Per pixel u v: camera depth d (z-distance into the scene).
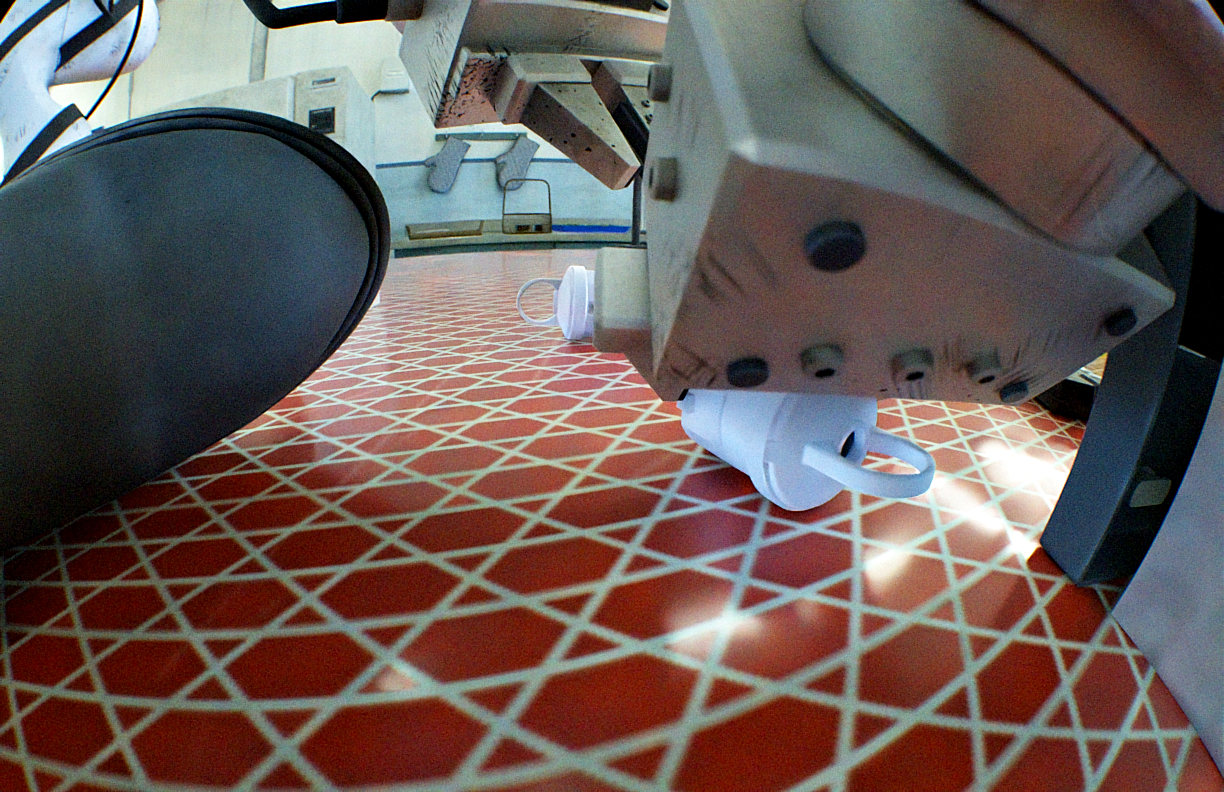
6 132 0.128
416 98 1.924
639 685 0.067
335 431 0.145
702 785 0.051
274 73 1.596
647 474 0.128
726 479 0.126
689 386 0.070
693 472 0.129
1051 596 0.074
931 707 0.057
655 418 0.163
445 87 0.108
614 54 0.121
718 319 0.053
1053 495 0.113
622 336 0.086
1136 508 0.084
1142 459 0.077
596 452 0.139
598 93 0.125
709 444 0.124
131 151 0.060
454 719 0.059
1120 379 0.066
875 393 0.072
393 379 0.194
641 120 0.119
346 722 0.055
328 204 0.093
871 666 0.067
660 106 0.065
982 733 0.050
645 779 0.052
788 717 0.060
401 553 0.093
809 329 0.054
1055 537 0.084
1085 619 0.065
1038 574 0.082
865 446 0.100
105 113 1.228
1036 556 0.088
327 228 0.093
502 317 0.312
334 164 0.104
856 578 0.088
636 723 0.060
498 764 0.053
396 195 2.104
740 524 0.107
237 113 0.084
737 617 0.080
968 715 0.054
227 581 0.076
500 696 0.064
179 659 0.056
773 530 0.105
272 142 0.083
